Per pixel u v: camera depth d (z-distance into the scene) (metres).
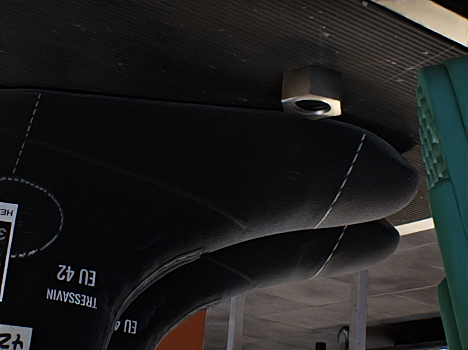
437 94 0.128
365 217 0.591
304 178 0.547
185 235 0.542
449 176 0.120
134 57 0.507
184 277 0.661
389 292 4.392
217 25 0.466
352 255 0.694
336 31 0.461
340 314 4.945
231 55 0.495
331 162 0.549
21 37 0.496
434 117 0.126
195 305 0.673
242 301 3.338
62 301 0.507
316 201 0.559
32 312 0.500
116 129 0.540
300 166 0.544
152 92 0.548
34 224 0.513
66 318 0.506
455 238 0.114
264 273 0.685
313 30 0.462
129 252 0.527
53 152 0.533
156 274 0.548
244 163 0.540
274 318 5.191
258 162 0.540
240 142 0.541
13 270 0.504
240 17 0.456
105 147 0.536
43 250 0.510
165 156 0.537
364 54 0.482
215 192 0.540
